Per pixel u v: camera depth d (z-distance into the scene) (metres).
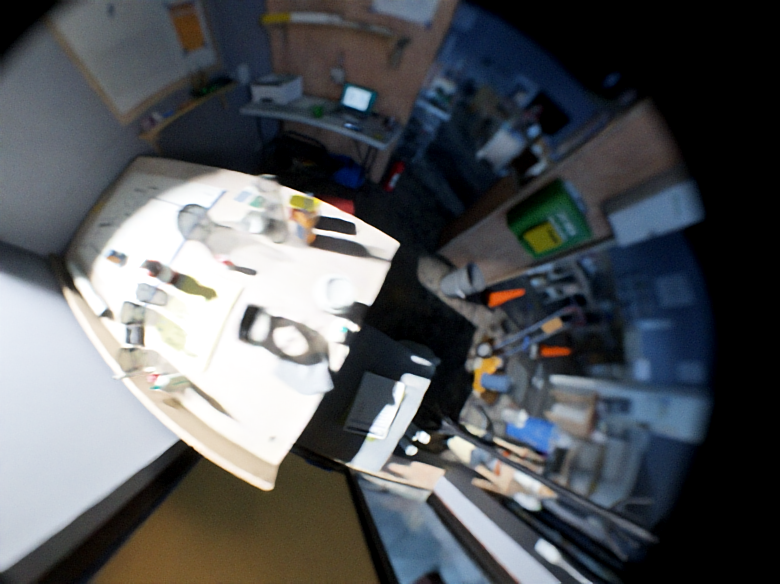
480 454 0.871
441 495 0.711
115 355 0.360
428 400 1.340
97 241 0.464
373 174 1.509
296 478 0.603
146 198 0.497
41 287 0.258
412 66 0.416
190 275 0.458
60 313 0.289
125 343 0.403
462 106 2.669
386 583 0.195
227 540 0.234
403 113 0.772
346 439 0.614
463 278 1.160
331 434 0.615
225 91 0.608
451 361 1.394
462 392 1.360
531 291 1.597
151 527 0.165
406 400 0.643
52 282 0.325
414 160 1.627
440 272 1.502
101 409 0.226
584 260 0.836
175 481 0.306
